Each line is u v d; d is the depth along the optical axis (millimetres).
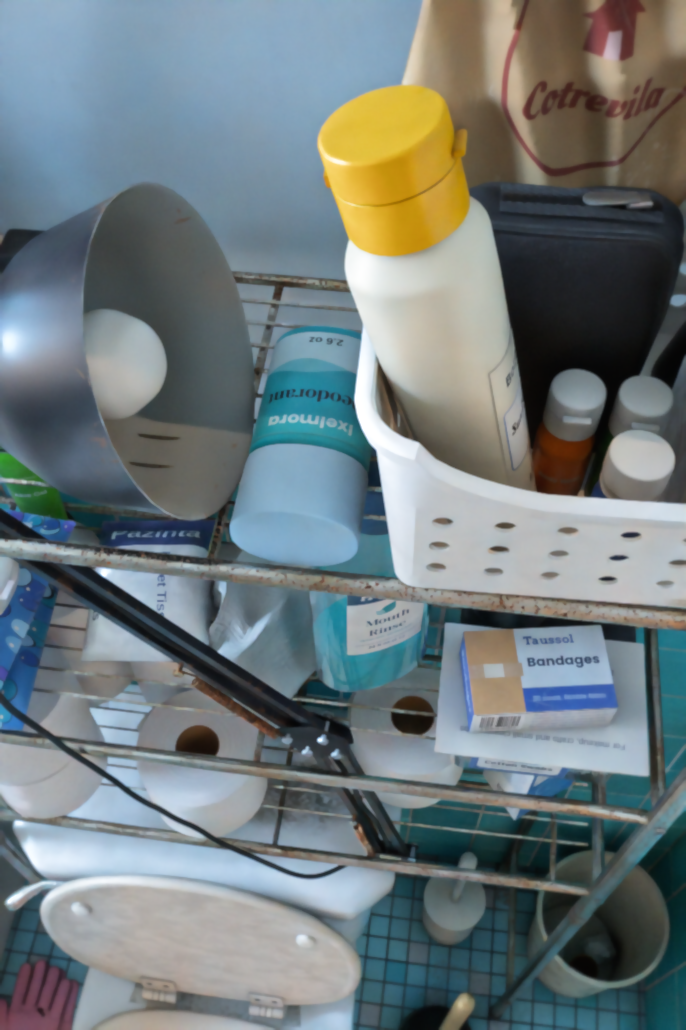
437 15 453
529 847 1643
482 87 475
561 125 492
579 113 489
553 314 465
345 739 735
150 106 588
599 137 491
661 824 734
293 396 525
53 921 1100
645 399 468
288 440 509
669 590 483
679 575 468
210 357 576
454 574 490
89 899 1033
